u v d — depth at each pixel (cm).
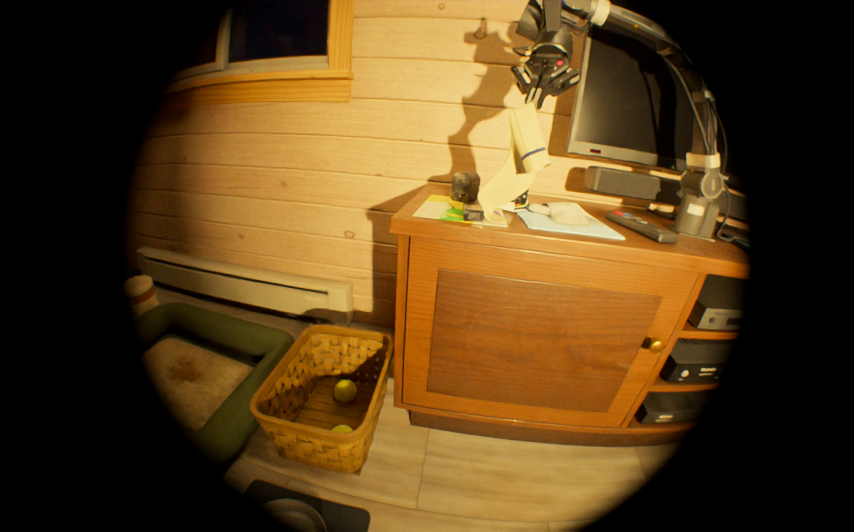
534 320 52.1
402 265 51.8
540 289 49.6
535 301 50.6
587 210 69.2
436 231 47.0
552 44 44.1
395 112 83.7
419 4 71.8
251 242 107.8
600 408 58.4
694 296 46.6
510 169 48.8
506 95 78.1
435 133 84.5
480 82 77.7
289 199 98.8
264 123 89.7
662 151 65.9
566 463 65.3
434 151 86.5
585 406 58.6
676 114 62.0
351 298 108.6
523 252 47.8
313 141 90.1
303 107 86.4
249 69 89.5
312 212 99.5
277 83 83.1
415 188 91.5
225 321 85.6
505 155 84.2
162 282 116.2
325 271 107.9
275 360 74.1
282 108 87.2
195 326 84.7
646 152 66.7
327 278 109.0
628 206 84.6
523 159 44.7
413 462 64.4
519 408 61.4
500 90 77.8
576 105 65.5
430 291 53.0
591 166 71.2
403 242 50.1
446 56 76.3
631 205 85.2
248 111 88.8
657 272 45.8
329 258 105.5
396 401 65.5
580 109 65.6
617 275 47.1
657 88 60.7
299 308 108.1
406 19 73.7
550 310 50.9
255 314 112.2
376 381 85.0
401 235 49.6
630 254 44.0
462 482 60.5
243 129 91.4
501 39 72.8
